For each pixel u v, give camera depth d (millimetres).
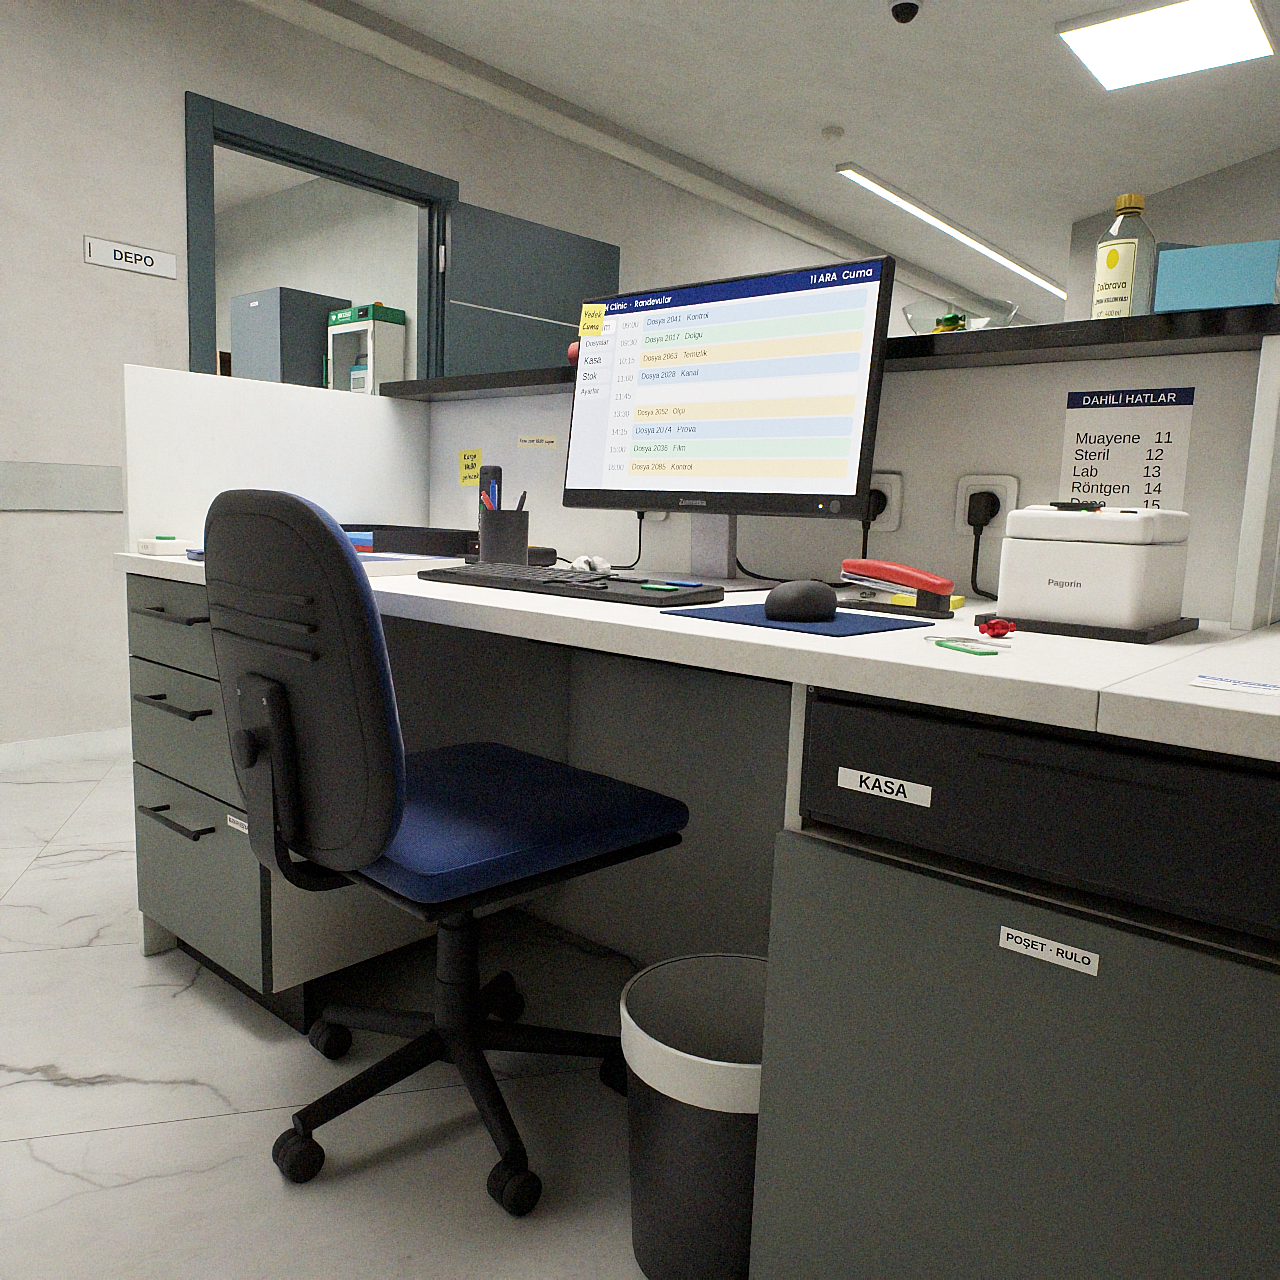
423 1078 1467
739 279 1392
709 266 5186
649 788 1824
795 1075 872
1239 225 4699
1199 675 736
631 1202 1131
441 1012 1373
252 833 1175
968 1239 776
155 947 1827
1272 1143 631
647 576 1456
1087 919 700
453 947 1358
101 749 3146
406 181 3735
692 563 1502
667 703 1780
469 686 1745
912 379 1429
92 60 2900
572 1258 1124
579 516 1885
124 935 1897
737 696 1678
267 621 1097
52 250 2883
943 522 1416
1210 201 4856
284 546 1048
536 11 3527
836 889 829
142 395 1696
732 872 1715
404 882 1073
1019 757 710
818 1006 850
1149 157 4689
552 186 4308
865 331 1263
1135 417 1240
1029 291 7545
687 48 3773
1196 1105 659
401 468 2113
